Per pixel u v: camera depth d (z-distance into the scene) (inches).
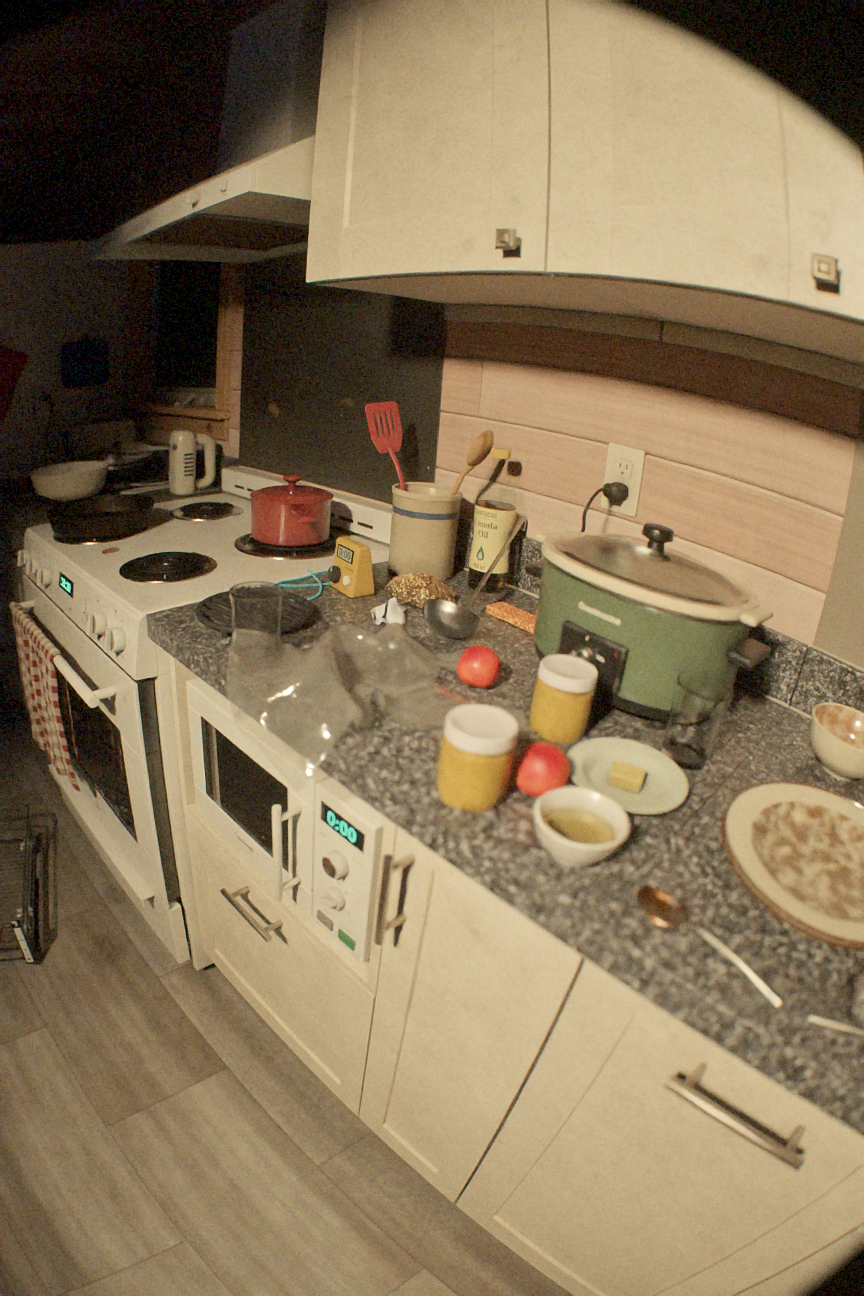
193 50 56.22
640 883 21.70
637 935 19.50
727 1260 18.54
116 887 67.99
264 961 46.83
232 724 39.35
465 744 23.87
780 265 17.28
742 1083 17.66
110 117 77.31
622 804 24.84
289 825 37.41
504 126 23.11
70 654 53.40
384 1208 39.01
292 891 39.61
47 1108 43.38
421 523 46.52
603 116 19.33
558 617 33.29
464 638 39.80
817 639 32.33
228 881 47.23
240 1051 51.64
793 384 28.81
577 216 22.93
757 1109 17.51
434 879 28.62
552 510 45.14
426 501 45.67
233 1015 55.05
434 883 28.74
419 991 32.11
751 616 27.31
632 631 29.73
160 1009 54.70
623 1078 22.55
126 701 44.51
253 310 63.59
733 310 22.97
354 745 28.92
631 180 20.38
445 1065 32.29
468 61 22.50
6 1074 45.39
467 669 33.40
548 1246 29.65
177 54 58.36
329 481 62.43
